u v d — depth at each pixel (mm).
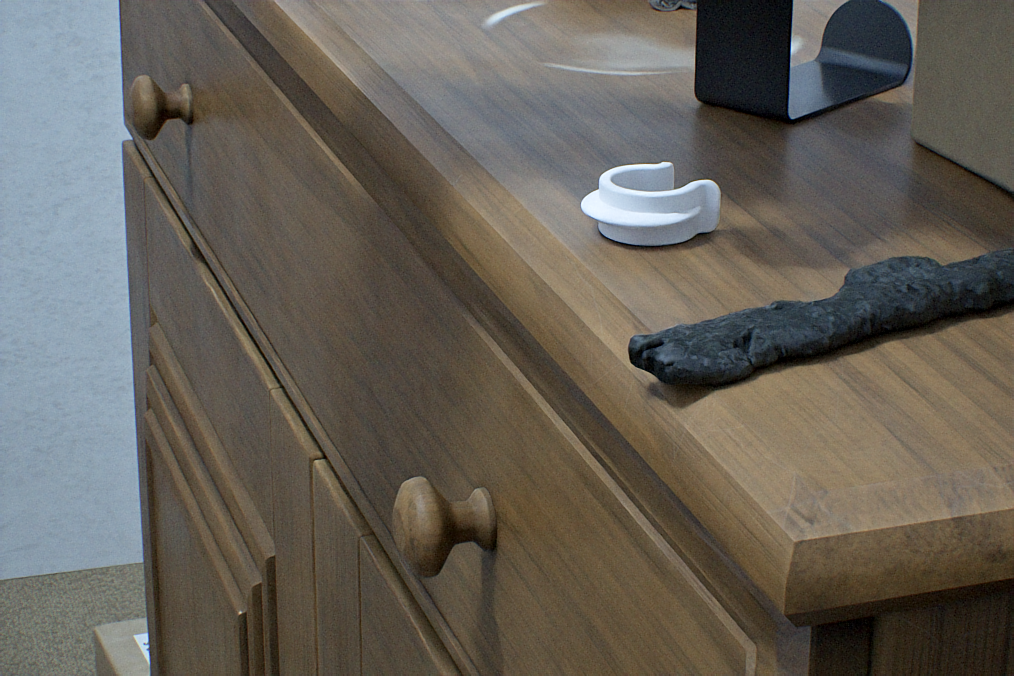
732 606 553
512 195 681
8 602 2373
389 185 806
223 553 1135
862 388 557
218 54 1054
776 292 613
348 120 807
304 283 938
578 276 629
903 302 584
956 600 521
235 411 1102
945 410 545
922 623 532
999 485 516
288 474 1004
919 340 584
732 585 553
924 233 655
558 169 703
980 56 688
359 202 842
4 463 2375
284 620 1046
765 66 741
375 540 894
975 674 542
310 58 854
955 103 704
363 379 863
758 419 540
